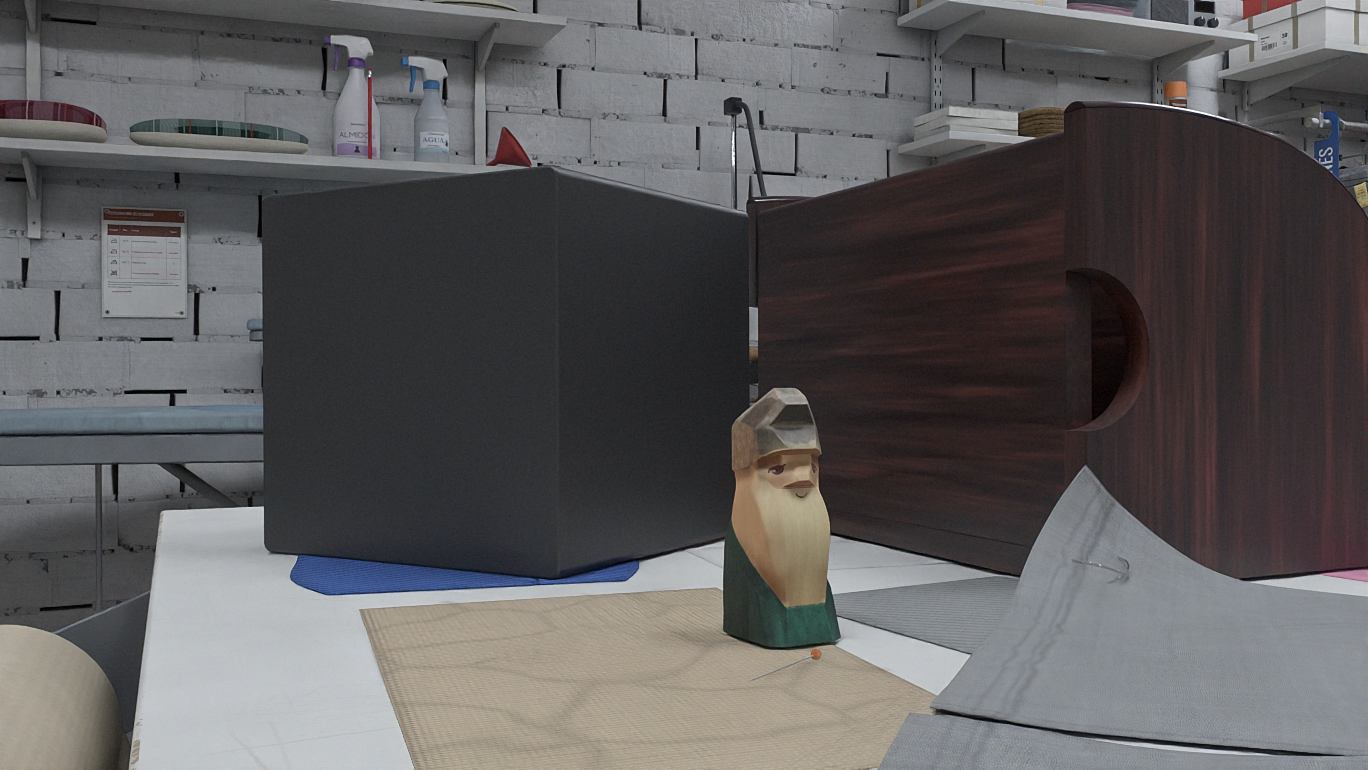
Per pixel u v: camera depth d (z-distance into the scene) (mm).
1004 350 491
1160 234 460
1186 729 275
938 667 343
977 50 3222
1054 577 415
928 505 539
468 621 405
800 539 365
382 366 526
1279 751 266
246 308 2553
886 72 3126
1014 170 484
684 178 2914
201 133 2342
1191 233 466
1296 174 488
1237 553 476
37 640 596
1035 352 474
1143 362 460
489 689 319
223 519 693
